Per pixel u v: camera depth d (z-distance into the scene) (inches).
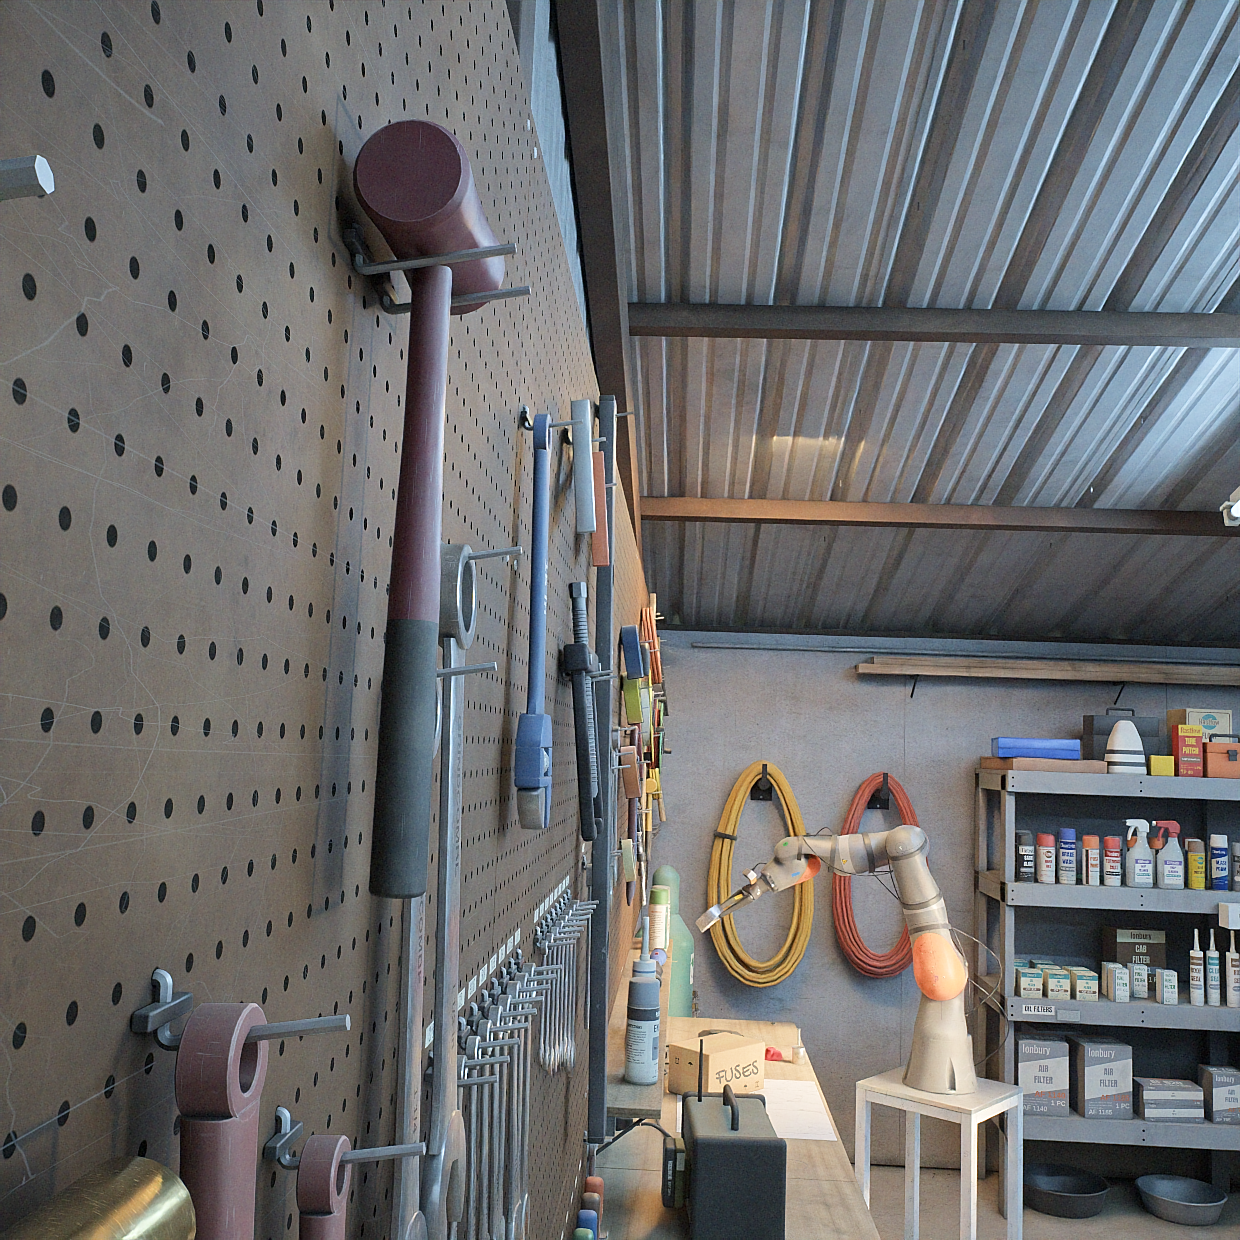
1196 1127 195.24
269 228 17.59
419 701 21.34
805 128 111.85
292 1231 20.16
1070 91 104.66
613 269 113.41
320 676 20.72
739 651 230.73
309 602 19.99
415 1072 24.93
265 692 18.04
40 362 11.58
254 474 17.31
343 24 20.84
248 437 17.03
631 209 122.01
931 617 228.70
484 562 36.78
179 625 14.92
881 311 134.90
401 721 21.21
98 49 12.49
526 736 41.15
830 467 171.53
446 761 27.98
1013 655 227.12
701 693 230.22
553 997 56.07
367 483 23.31
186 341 14.86
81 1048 12.80
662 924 159.28
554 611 56.23
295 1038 19.99
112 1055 13.51
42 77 11.45
